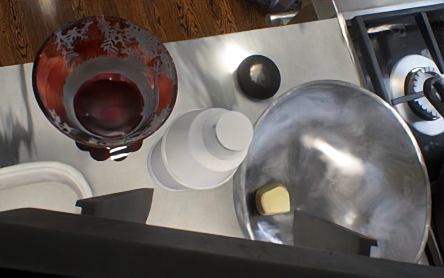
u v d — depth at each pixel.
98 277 0.053
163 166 0.276
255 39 0.450
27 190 0.323
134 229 0.064
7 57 1.178
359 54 0.545
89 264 0.053
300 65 0.466
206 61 0.420
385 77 0.555
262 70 0.429
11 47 1.189
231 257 0.054
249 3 1.557
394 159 0.407
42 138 0.343
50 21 1.249
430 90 0.423
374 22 0.517
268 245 0.068
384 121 0.394
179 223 0.372
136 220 0.130
